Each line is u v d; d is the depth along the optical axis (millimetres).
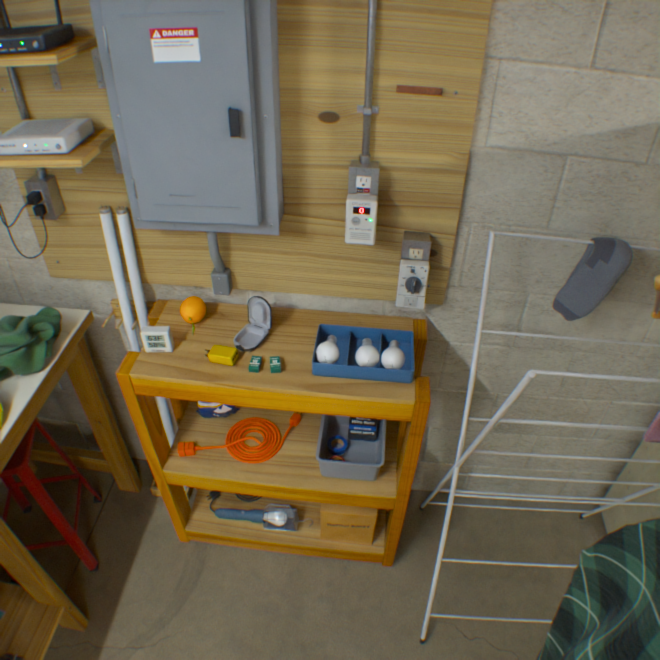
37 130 1095
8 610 1437
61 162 1062
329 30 1020
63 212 1380
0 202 1404
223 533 1803
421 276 1288
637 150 1108
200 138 1070
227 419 1726
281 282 1454
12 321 1286
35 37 918
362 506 1561
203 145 1080
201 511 1870
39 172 1278
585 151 1130
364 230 1218
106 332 1689
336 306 1510
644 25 942
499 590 1730
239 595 1723
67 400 1959
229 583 1756
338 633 1626
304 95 1116
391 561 1779
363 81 1081
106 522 1923
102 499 2001
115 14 918
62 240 1443
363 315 1480
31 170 1304
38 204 1302
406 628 1637
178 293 1546
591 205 1213
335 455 1591
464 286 1417
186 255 1430
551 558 1816
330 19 1006
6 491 2005
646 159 1119
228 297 1535
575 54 1000
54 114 1196
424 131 1137
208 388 1292
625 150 1113
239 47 941
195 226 1250
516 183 1205
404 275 1292
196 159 1102
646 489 1485
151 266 1468
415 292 1321
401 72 1059
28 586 1379
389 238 1325
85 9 1031
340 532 1742
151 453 1511
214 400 1319
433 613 1675
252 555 1842
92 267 1494
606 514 1869
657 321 1404
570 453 1818
